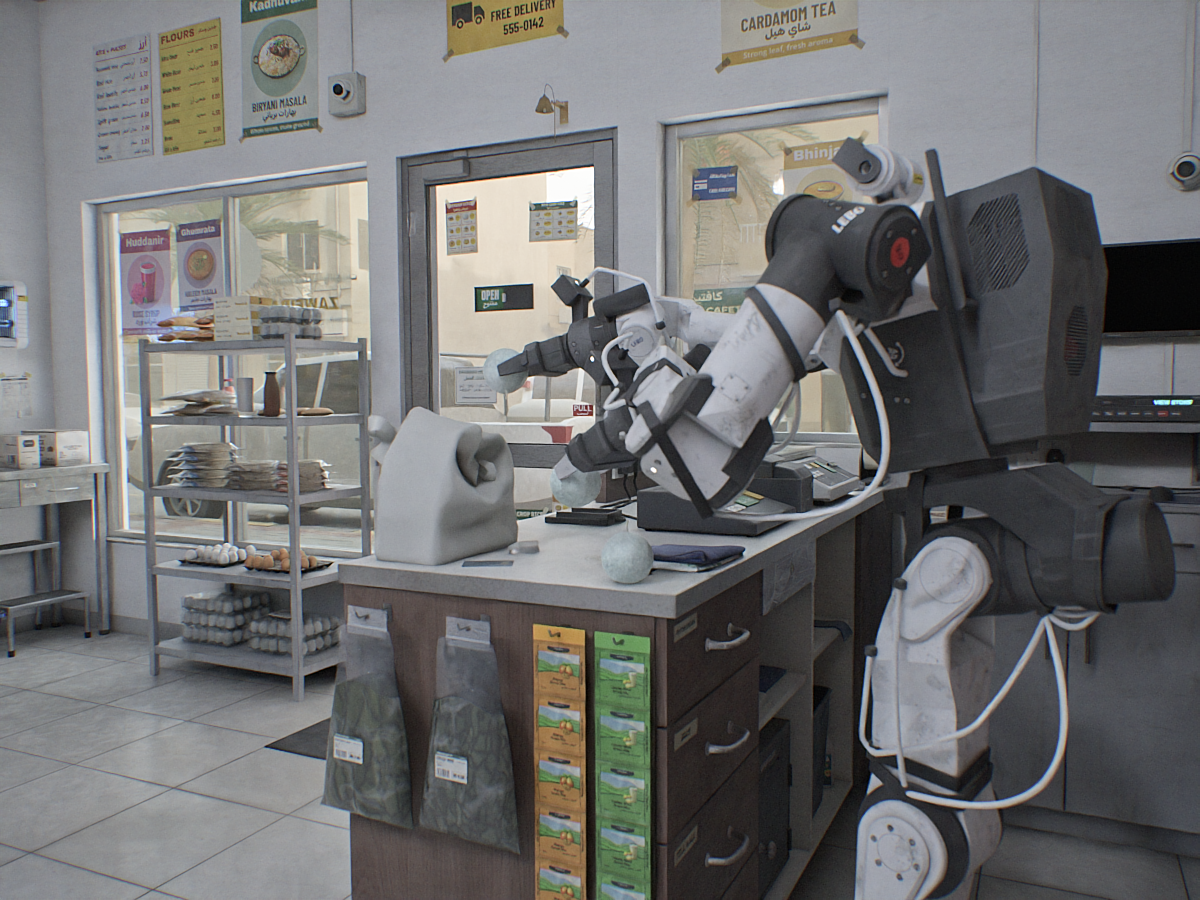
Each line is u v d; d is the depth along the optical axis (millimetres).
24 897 2285
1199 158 2649
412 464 1672
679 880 1461
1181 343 2739
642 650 1385
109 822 2683
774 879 2131
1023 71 2880
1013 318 1053
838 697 2688
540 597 1476
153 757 3162
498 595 1510
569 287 1610
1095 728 2485
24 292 4683
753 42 3237
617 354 1413
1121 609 2444
